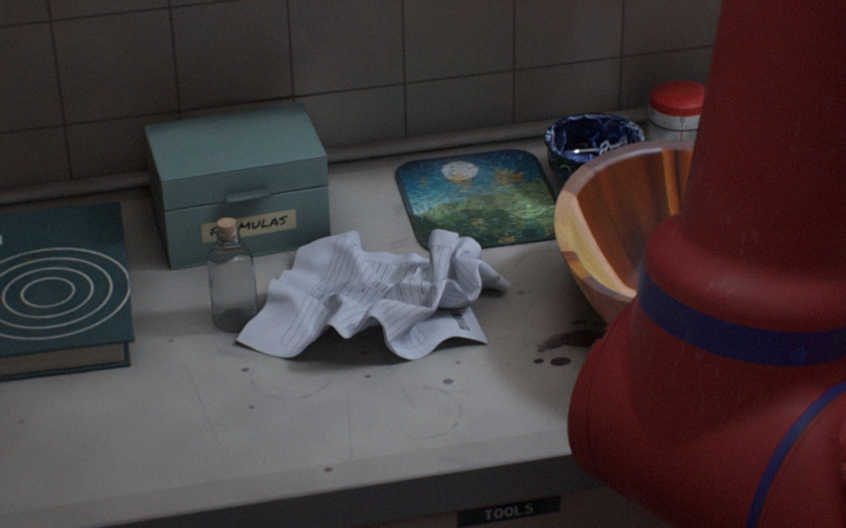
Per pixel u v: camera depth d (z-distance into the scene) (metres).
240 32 1.844
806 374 1.314
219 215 1.761
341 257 1.765
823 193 1.275
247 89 1.878
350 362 1.659
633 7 1.917
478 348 1.671
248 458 1.557
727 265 1.304
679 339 1.324
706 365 1.317
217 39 1.843
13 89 1.828
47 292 1.705
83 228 1.789
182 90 1.864
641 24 1.929
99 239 1.773
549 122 1.961
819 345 1.307
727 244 1.302
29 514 1.508
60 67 1.826
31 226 1.794
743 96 1.263
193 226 1.761
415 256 1.779
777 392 1.315
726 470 1.324
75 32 1.810
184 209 1.749
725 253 1.305
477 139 1.946
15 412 1.613
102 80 1.842
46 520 1.501
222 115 1.820
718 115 1.285
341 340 1.685
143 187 1.900
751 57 1.252
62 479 1.541
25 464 1.557
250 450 1.565
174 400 1.621
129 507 1.512
